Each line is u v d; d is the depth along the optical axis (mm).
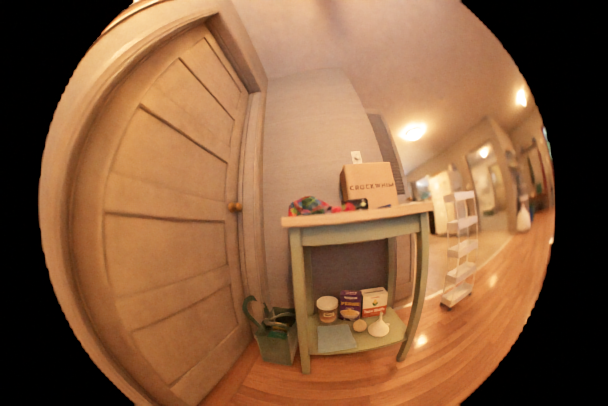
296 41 719
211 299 442
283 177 915
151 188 269
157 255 267
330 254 778
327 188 846
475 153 1837
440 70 537
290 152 937
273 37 654
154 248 262
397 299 807
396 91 1193
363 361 347
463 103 759
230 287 587
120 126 124
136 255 193
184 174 417
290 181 901
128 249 171
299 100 1014
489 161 1631
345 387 206
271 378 296
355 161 833
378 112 1122
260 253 752
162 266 274
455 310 330
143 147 229
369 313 549
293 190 887
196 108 437
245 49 591
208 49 366
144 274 201
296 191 882
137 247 203
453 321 262
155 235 275
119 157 150
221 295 511
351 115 902
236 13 299
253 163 813
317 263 783
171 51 167
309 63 991
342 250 768
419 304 313
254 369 346
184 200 407
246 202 776
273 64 978
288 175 910
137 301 137
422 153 2826
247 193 784
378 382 175
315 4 302
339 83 982
